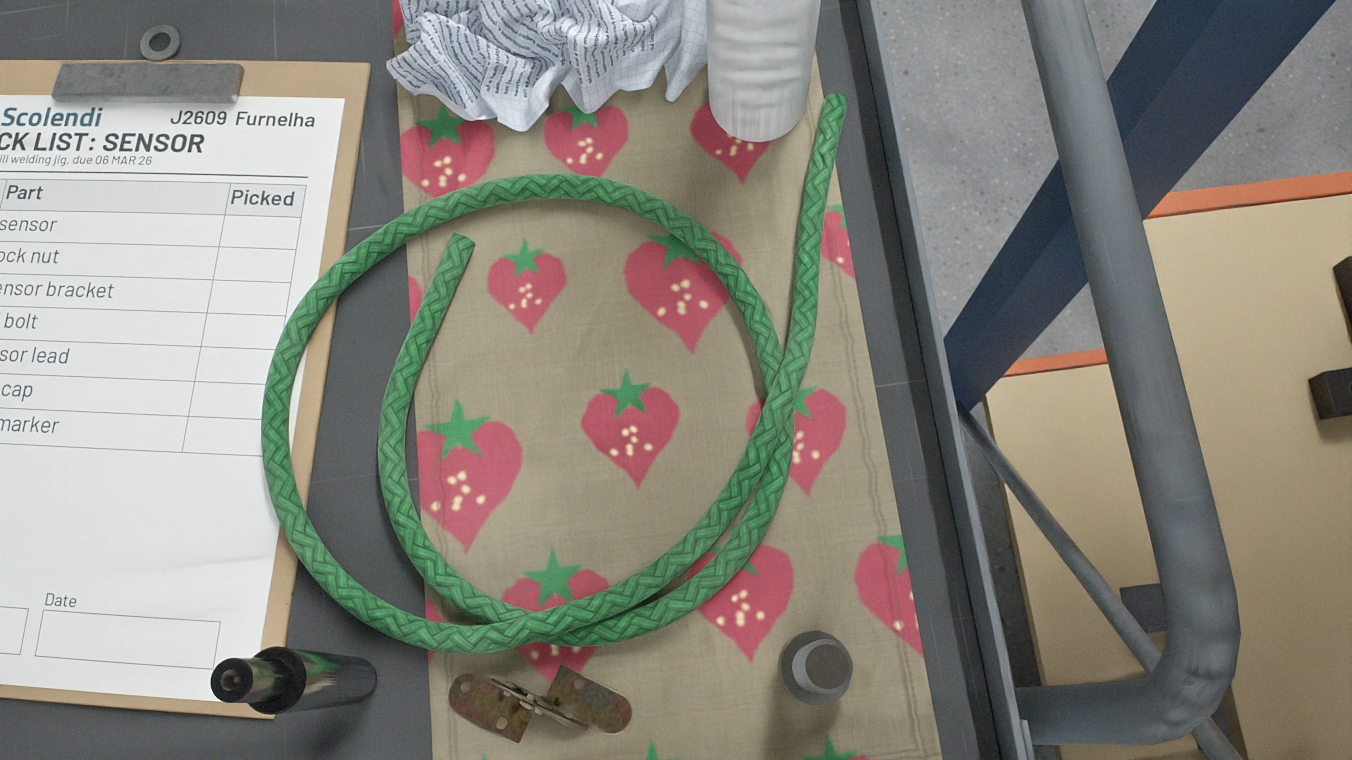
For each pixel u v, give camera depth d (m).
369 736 0.436
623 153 0.502
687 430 0.464
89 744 0.440
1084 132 0.401
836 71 0.509
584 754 0.429
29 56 0.533
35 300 0.492
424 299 0.475
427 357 0.478
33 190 0.507
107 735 0.441
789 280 0.481
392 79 0.519
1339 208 0.734
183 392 0.476
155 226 0.499
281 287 0.488
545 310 0.482
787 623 0.439
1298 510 0.680
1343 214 0.733
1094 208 0.394
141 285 0.491
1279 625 0.661
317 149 0.506
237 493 0.462
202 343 0.482
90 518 0.462
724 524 0.442
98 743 0.440
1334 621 0.660
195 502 0.462
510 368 0.475
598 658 0.439
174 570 0.455
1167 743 1.020
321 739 0.437
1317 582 0.667
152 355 0.481
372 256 0.483
